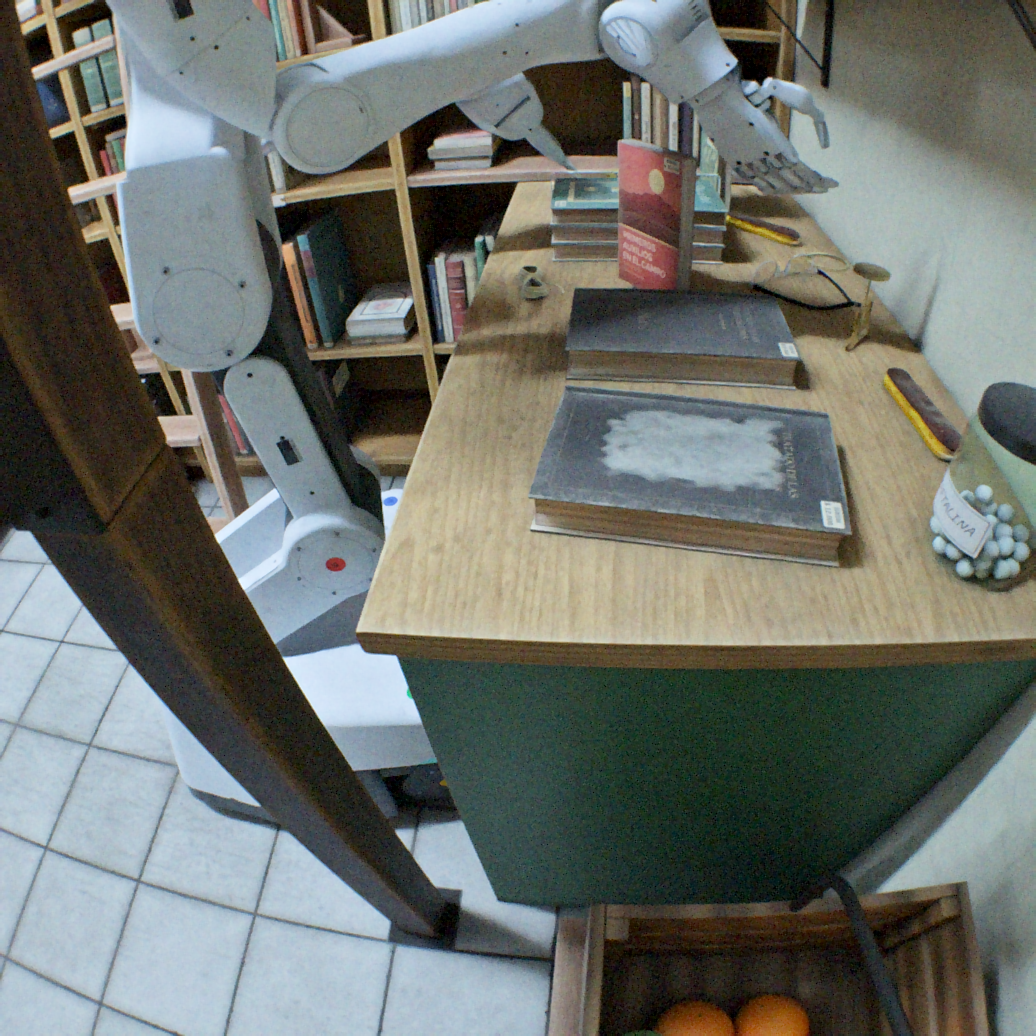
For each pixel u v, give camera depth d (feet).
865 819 2.211
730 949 1.825
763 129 1.728
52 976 2.934
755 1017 1.607
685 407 1.799
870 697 1.567
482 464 1.865
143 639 1.201
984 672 1.458
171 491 1.135
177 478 1.153
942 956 1.346
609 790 2.085
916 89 1.938
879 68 2.212
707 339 2.081
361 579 3.138
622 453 1.662
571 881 2.988
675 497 1.533
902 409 1.930
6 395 0.710
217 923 3.342
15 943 3.057
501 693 1.684
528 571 1.559
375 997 3.041
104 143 4.177
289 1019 2.920
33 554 5.950
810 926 1.549
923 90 1.886
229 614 1.351
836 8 2.503
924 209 2.082
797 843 2.419
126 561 1.019
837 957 1.875
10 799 3.888
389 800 3.601
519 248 3.116
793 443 1.655
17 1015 2.677
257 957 3.195
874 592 1.422
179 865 3.619
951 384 2.032
